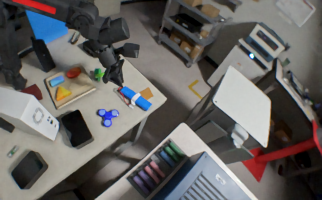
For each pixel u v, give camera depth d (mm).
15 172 258
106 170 1120
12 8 188
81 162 367
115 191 348
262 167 1440
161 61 2016
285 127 1469
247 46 1247
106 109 478
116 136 437
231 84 760
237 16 1488
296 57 1149
